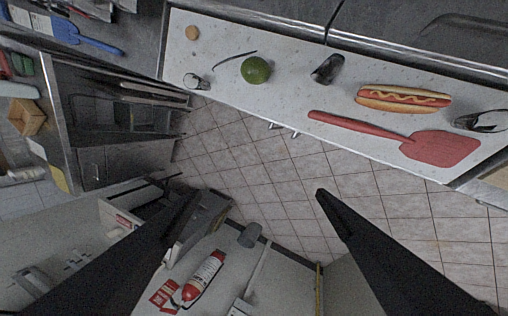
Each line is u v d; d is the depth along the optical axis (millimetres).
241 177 1645
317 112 343
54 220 1315
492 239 1090
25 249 1090
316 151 1274
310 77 341
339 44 301
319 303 1326
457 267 1242
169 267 1234
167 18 411
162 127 1450
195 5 347
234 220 1943
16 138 984
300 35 318
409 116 309
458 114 285
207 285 1168
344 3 251
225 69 398
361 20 251
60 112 774
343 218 60
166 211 60
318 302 1326
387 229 1319
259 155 1472
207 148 1653
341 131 361
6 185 1087
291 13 278
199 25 379
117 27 459
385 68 295
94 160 1059
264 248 1718
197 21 377
